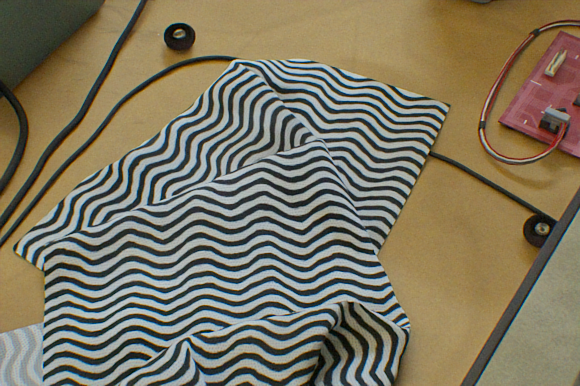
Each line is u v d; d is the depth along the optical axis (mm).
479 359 343
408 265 740
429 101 830
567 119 789
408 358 697
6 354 695
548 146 805
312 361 656
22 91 835
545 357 344
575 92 829
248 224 743
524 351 345
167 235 740
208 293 715
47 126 814
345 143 803
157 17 885
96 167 790
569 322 351
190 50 863
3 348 698
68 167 790
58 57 857
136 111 823
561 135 784
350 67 852
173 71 849
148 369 657
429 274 736
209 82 842
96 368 686
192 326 697
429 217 765
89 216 761
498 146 805
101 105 827
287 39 871
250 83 810
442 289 729
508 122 810
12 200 766
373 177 785
